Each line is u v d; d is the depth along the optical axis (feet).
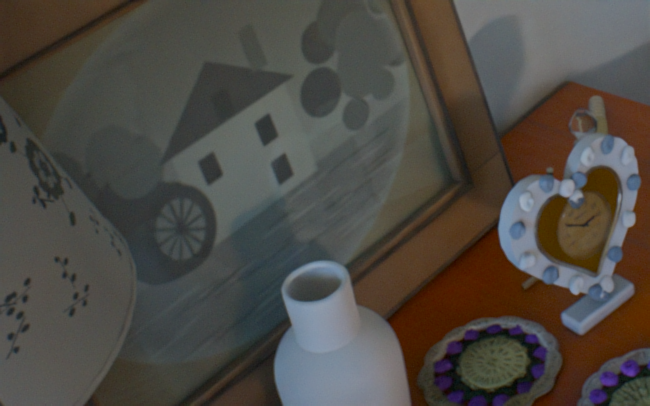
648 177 4.427
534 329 3.857
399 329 3.989
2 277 2.084
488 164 4.289
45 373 2.116
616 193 3.854
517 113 4.865
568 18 4.981
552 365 3.719
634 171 3.892
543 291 4.028
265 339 3.727
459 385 3.711
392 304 4.027
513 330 3.866
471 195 4.241
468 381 3.723
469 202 4.236
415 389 3.762
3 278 2.085
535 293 4.027
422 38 4.038
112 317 2.279
